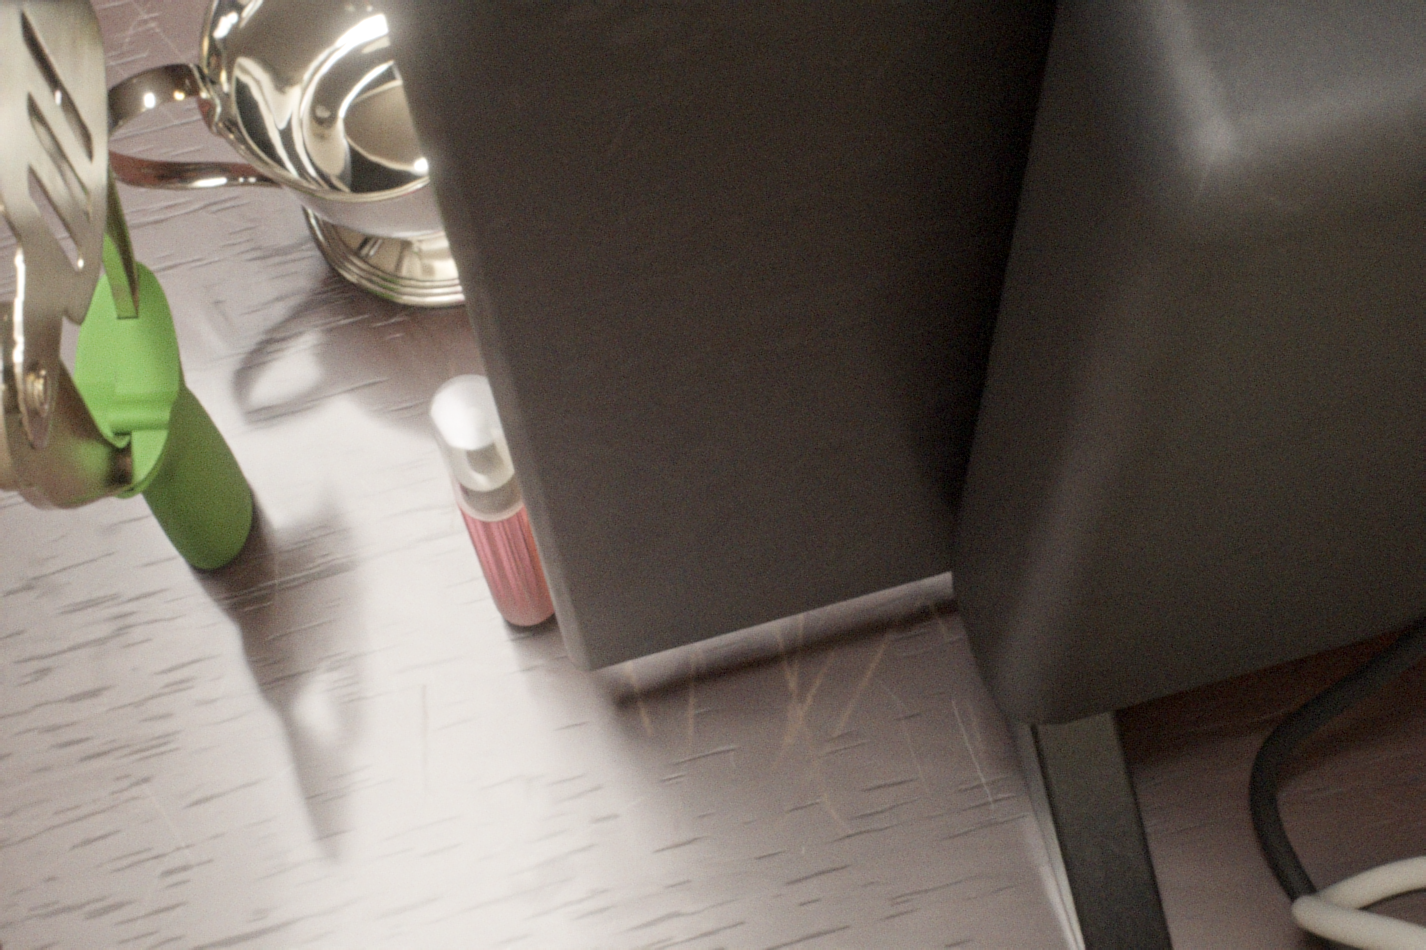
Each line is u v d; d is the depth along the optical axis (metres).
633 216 0.404
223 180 0.660
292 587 0.688
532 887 0.668
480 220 0.391
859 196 0.420
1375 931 0.563
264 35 0.661
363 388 0.700
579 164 0.383
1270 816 0.649
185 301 0.707
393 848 0.671
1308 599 0.540
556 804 0.673
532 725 0.678
